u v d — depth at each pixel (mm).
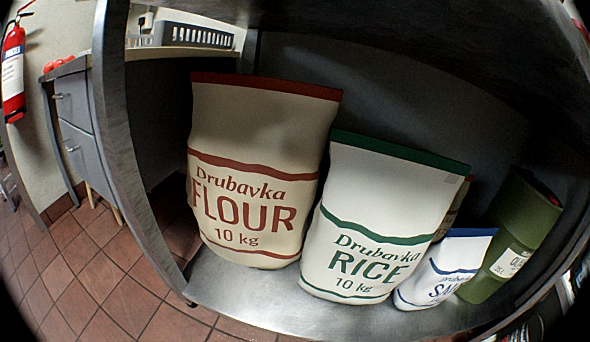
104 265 448
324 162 764
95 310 263
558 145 272
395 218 302
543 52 56
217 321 445
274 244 470
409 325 349
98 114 172
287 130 375
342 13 274
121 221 659
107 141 187
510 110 466
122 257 524
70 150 241
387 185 323
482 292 323
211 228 445
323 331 360
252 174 378
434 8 139
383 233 300
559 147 264
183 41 384
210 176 389
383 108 630
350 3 216
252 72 606
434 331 305
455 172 298
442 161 300
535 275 222
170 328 363
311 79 645
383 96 613
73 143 284
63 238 412
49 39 253
